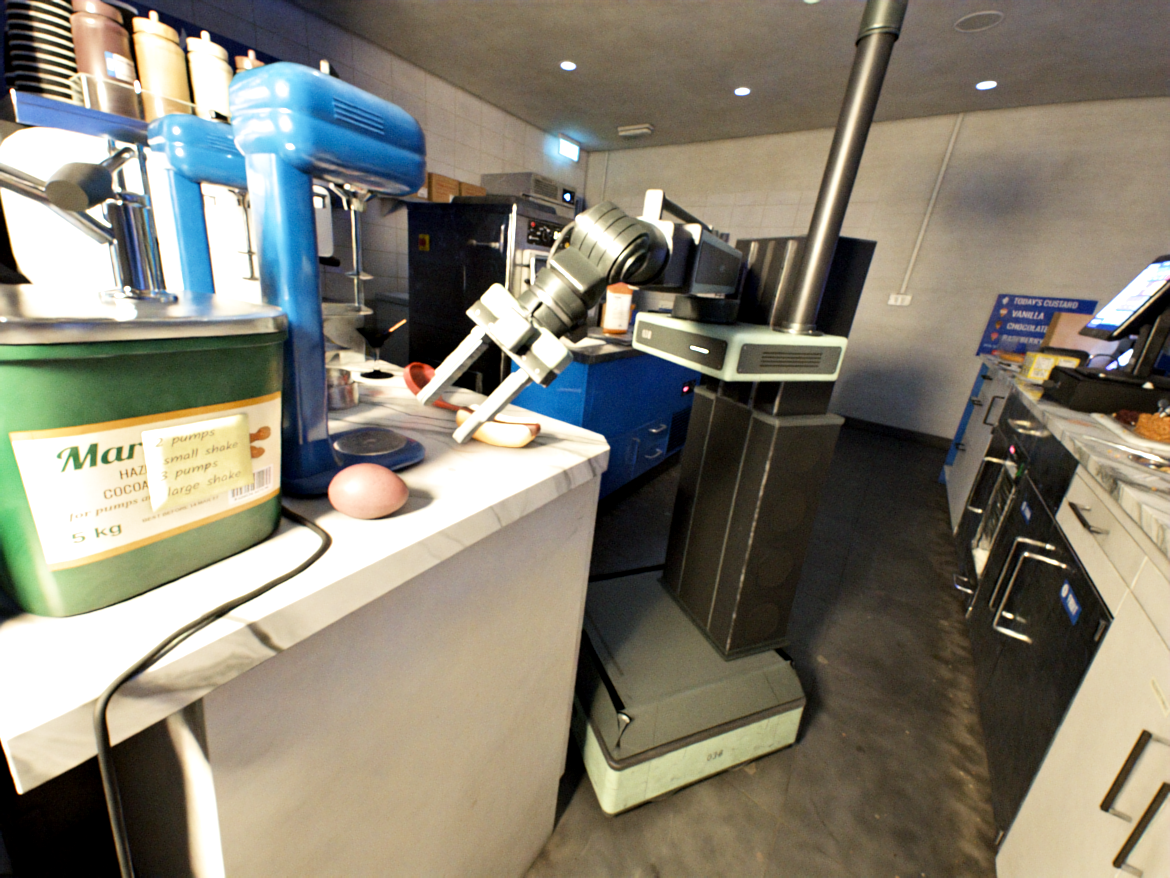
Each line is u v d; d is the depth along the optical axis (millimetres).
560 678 883
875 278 4115
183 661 331
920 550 2350
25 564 330
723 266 850
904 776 1244
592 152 5561
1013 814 952
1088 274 3416
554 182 4231
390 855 600
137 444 344
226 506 408
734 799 1138
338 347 567
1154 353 1452
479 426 491
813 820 1117
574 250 474
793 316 901
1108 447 1104
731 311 974
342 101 461
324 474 545
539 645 784
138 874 898
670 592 1389
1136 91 3073
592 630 1221
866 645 1674
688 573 1315
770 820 1105
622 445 2225
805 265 877
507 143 4573
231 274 947
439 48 3349
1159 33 2400
